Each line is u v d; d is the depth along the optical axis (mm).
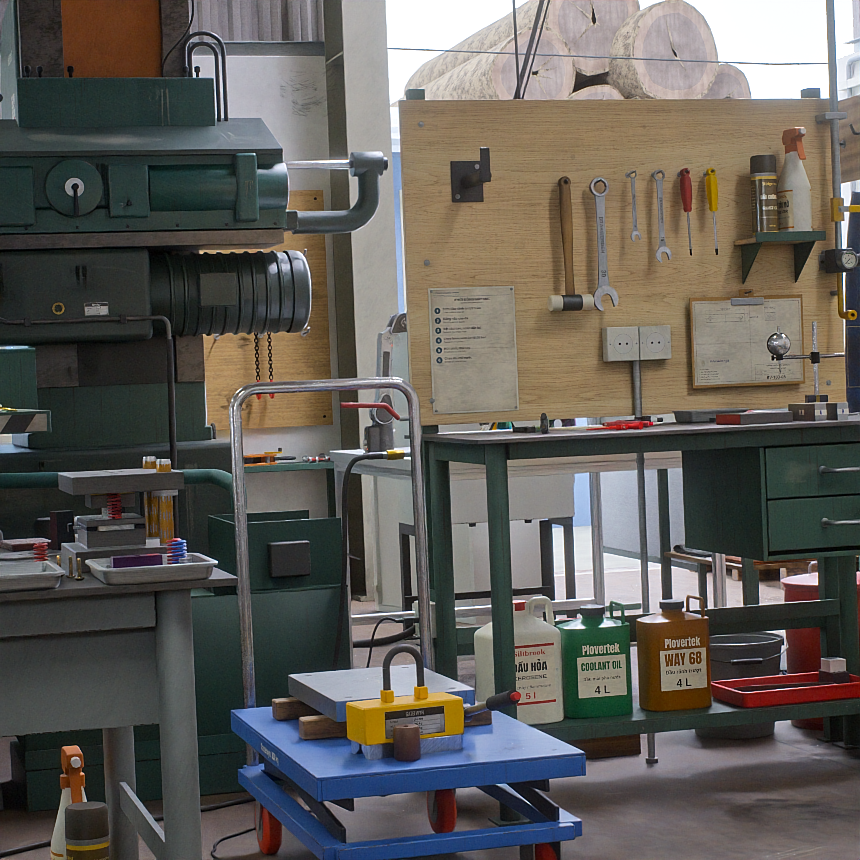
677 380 5245
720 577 6086
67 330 6616
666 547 7282
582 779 5047
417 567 4587
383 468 6203
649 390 5225
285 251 6974
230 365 9384
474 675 6845
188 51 6965
